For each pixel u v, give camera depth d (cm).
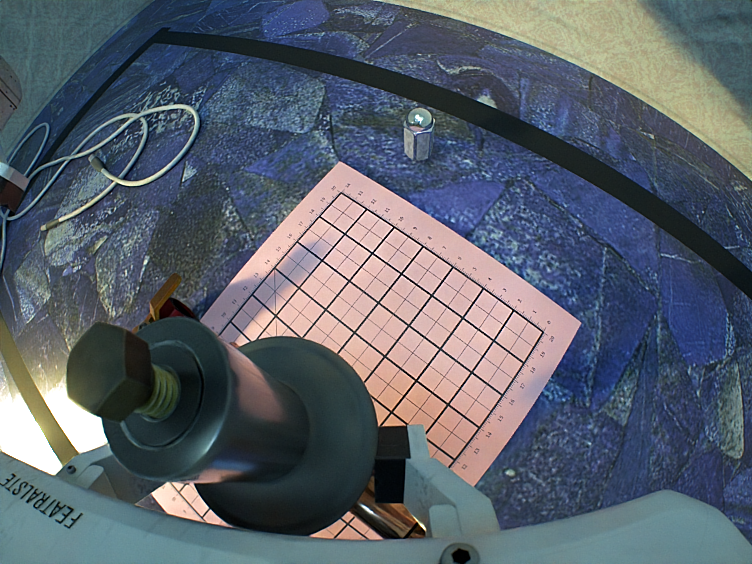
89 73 39.5
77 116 35.4
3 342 25.6
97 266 26.4
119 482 7.1
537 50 29.0
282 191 26.1
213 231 25.7
